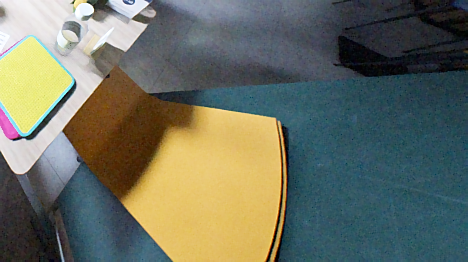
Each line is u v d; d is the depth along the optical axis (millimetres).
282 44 1355
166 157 453
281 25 1471
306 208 255
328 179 260
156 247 358
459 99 229
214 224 295
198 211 322
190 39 1341
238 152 354
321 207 246
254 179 310
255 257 243
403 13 1632
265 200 283
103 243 452
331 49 1350
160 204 366
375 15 1598
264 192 290
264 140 337
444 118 227
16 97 387
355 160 254
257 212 278
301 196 267
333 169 263
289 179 290
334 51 1340
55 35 498
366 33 1464
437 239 179
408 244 187
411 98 259
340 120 297
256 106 423
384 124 259
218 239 277
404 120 249
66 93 400
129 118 620
